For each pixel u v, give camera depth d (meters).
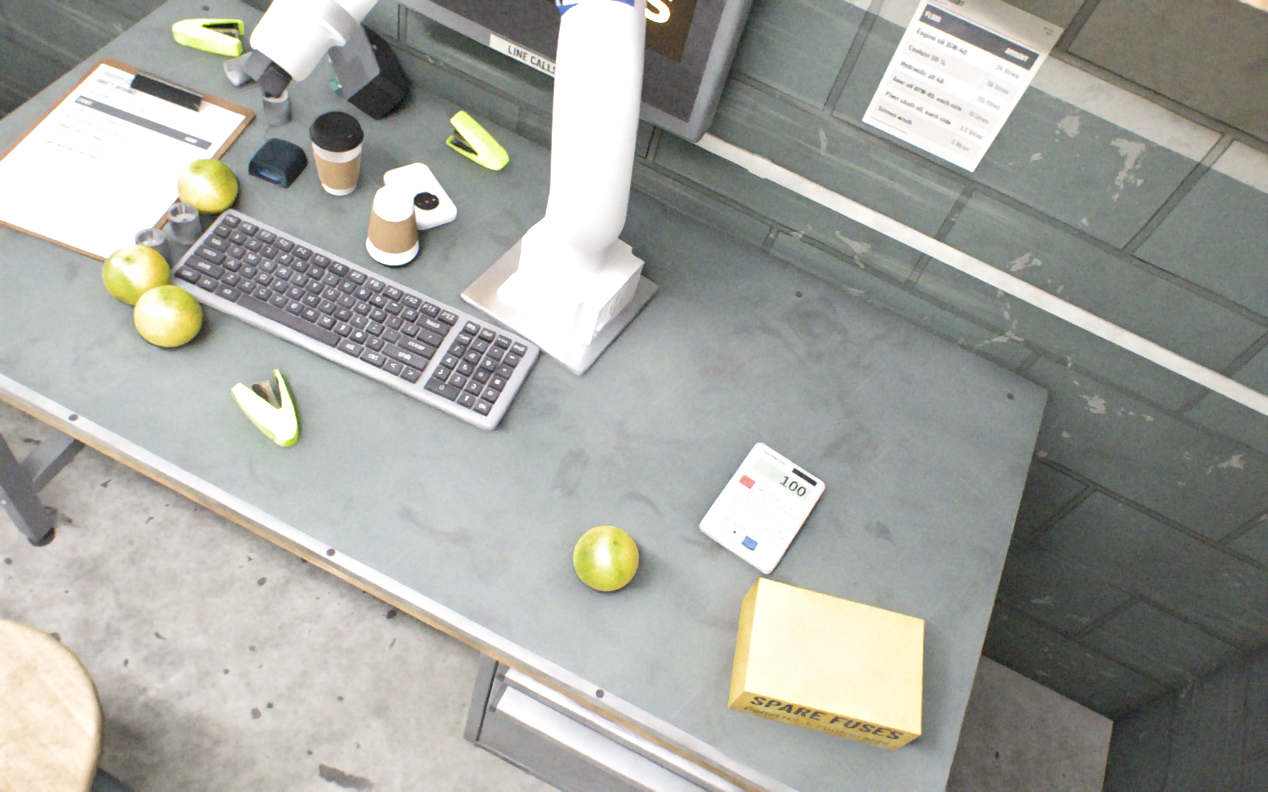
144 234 1.246
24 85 1.973
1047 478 1.596
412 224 1.293
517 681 1.164
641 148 1.449
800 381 1.376
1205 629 1.703
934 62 1.174
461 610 1.106
